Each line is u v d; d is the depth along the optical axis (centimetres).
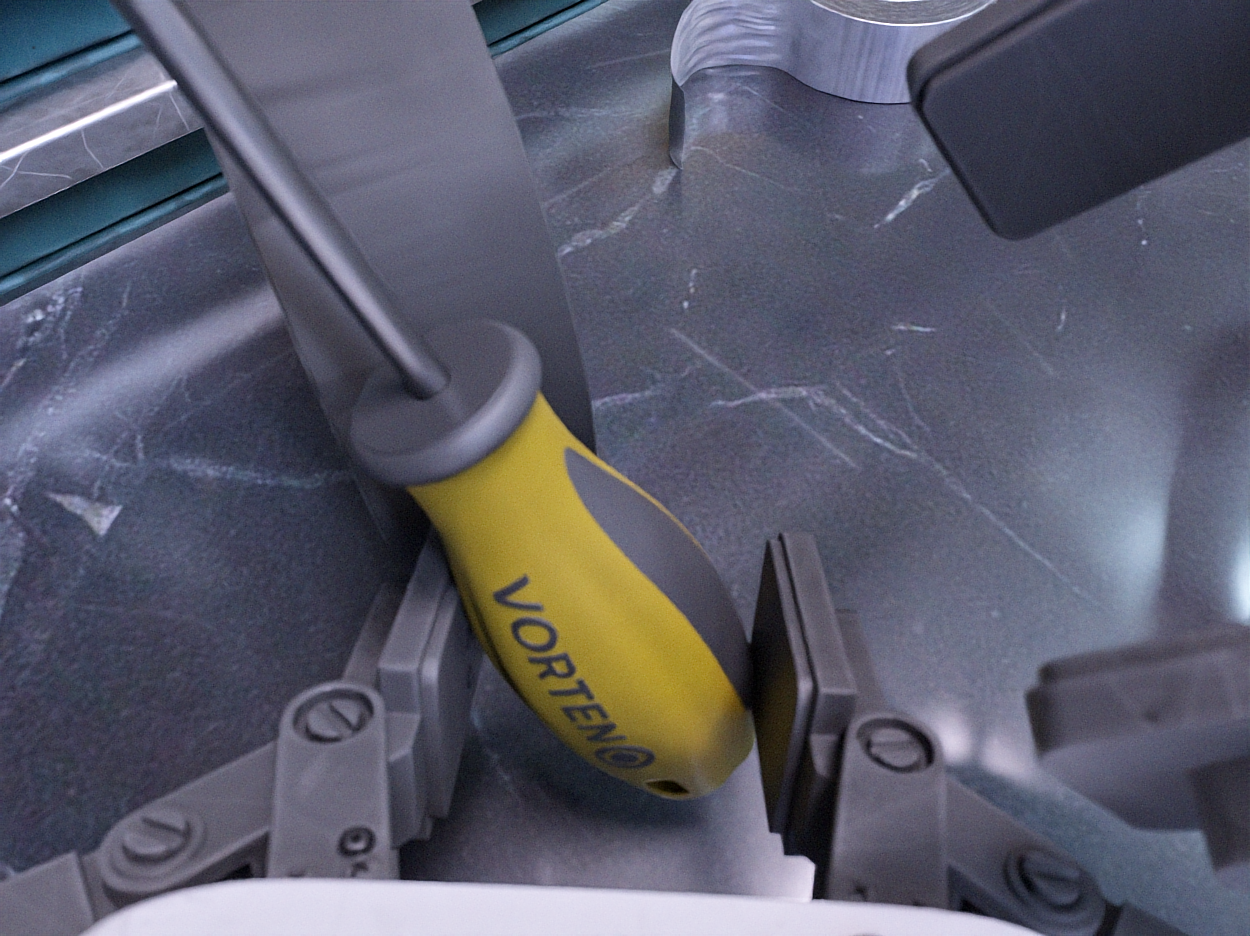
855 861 9.9
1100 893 10.4
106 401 26.2
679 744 14.4
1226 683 6.1
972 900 10.5
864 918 8.5
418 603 12.8
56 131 33.9
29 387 26.5
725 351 27.3
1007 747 21.0
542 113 33.3
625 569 12.4
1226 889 19.4
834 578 23.2
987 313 28.1
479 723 21.2
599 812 20.2
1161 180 31.4
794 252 29.5
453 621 12.9
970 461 25.2
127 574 23.2
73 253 40.3
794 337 27.6
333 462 25.1
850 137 32.6
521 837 19.9
